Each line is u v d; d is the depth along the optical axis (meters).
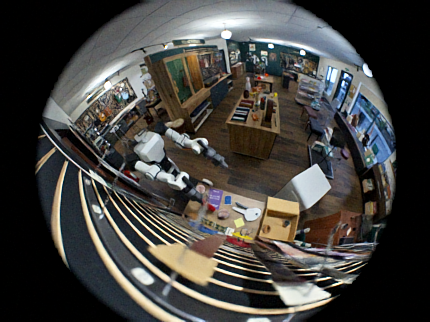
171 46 2.639
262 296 0.086
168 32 1.036
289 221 0.817
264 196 1.758
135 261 0.092
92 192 0.177
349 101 1.580
